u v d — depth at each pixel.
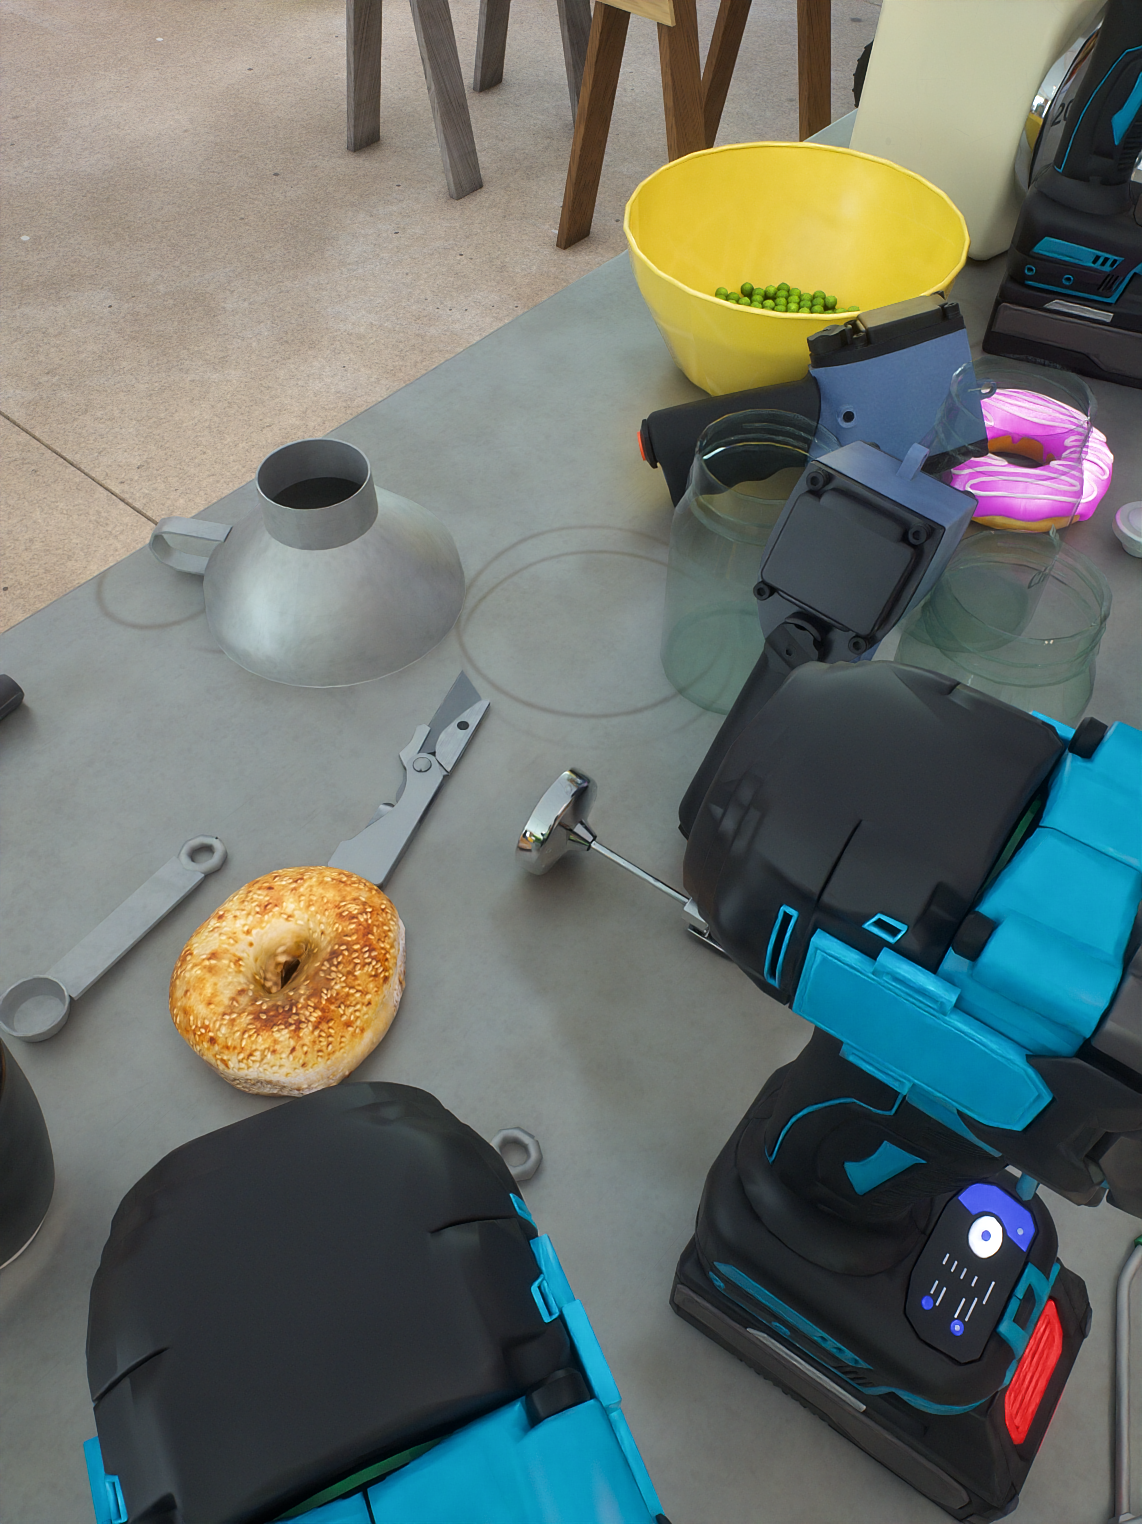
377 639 0.603
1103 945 0.204
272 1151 0.181
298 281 2.507
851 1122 0.298
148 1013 0.499
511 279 2.517
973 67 0.792
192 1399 0.159
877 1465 0.400
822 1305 0.344
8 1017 0.490
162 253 2.571
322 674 0.605
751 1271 0.353
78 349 2.352
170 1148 0.464
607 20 2.199
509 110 2.994
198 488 2.097
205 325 2.405
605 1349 0.421
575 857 0.548
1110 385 0.773
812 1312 0.346
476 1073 0.484
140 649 0.625
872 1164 0.305
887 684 0.239
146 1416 0.159
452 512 0.693
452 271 2.535
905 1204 0.322
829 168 0.784
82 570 1.969
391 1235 0.172
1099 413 0.755
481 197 2.727
